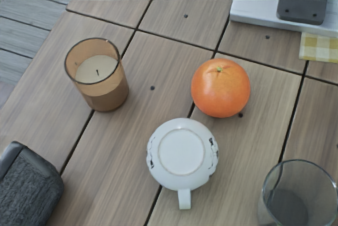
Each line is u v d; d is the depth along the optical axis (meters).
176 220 0.465
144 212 0.472
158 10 0.614
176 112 0.530
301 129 0.506
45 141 0.524
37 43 1.540
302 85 0.536
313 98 0.525
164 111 0.532
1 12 1.628
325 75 0.540
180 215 0.467
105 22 0.611
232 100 0.465
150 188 0.485
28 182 0.428
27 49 1.530
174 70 0.561
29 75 0.575
